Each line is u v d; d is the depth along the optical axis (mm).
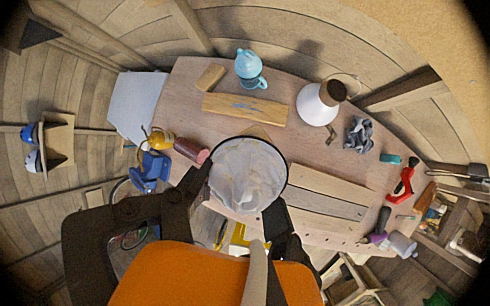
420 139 168
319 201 293
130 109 560
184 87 402
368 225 277
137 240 1493
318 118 248
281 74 326
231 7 168
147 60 555
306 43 208
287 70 364
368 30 87
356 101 300
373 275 517
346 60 186
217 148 98
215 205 405
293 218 313
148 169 369
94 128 707
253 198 74
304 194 302
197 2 158
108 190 1022
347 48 154
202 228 1490
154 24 235
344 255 926
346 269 806
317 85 227
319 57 231
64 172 442
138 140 548
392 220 240
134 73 547
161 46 386
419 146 191
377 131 260
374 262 650
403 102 126
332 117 238
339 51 175
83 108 532
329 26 131
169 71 725
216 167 76
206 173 71
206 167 74
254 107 322
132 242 1387
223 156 81
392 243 203
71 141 475
